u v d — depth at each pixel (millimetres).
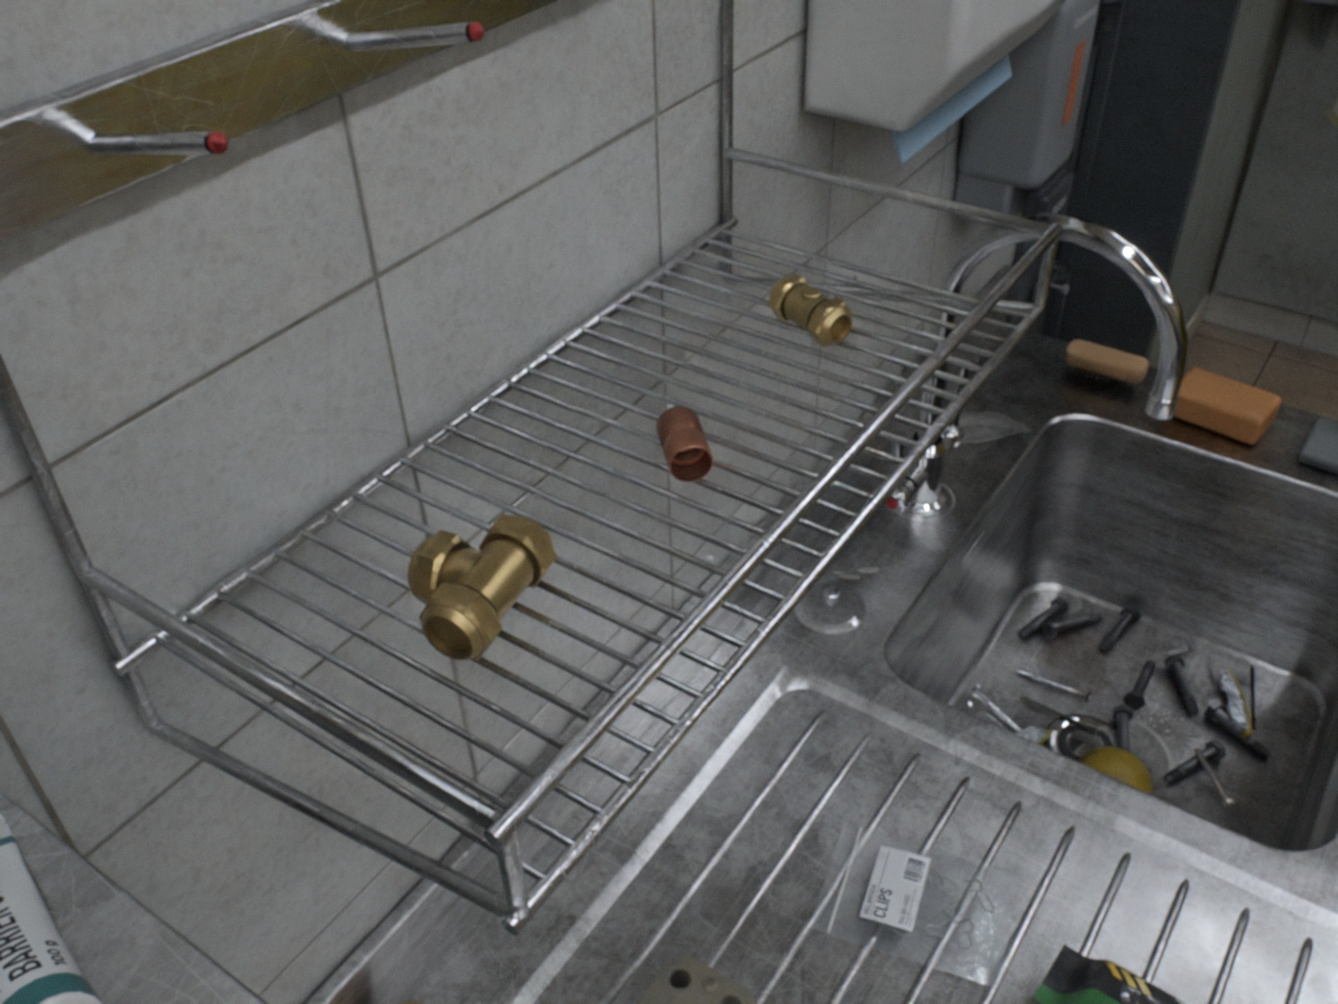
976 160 1218
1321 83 2729
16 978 390
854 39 857
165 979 421
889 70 855
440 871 462
